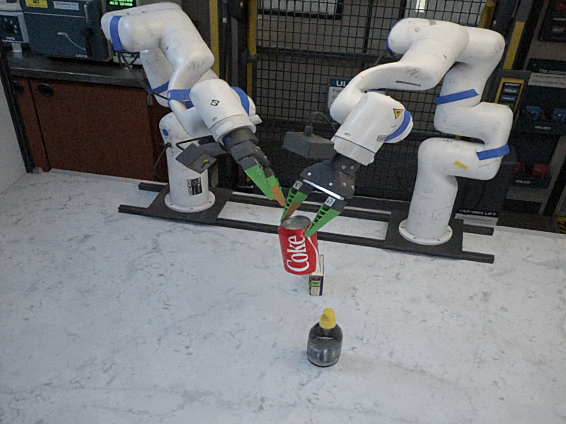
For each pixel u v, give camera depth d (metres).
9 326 1.385
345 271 1.576
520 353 1.359
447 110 1.451
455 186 1.557
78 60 2.540
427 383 1.282
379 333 1.398
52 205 1.787
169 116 1.579
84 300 1.461
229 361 1.317
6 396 1.226
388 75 1.222
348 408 1.225
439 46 1.230
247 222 1.710
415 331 1.406
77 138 2.672
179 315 1.428
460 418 1.212
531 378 1.301
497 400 1.251
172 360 1.315
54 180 1.900
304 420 1.199
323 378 1.286
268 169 1.224
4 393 1.232
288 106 2.907
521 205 3.185
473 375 1.303
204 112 1.206
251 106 1.295
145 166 2.707
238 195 1.822
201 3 2.792
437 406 1.235
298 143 1.050
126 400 1.226
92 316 1.418
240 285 1.520
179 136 1.577
